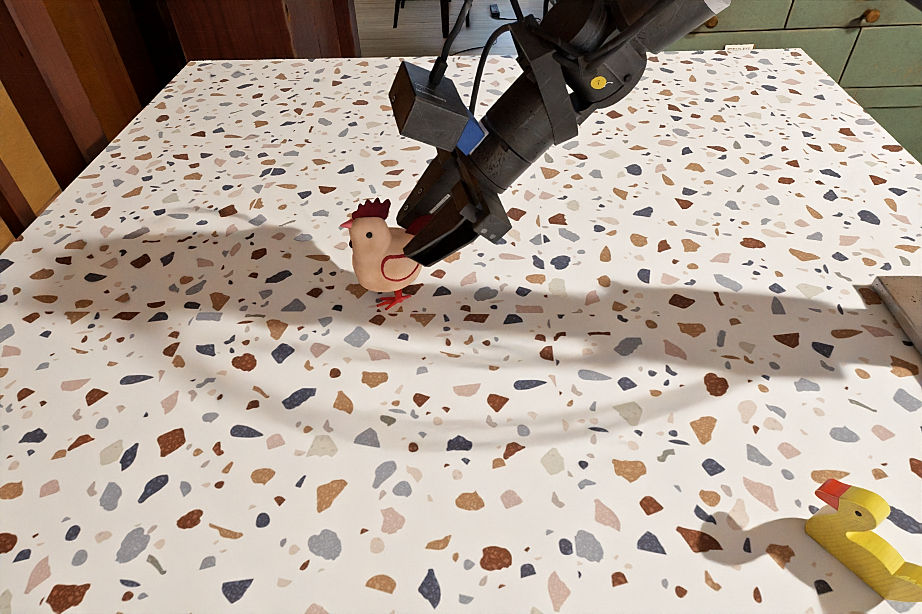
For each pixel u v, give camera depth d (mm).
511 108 470
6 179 830
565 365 518
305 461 457
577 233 658
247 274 627
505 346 537
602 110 877
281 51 1655
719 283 589
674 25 412
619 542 402
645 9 409
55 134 939
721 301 570
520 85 468
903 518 407
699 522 410
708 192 708
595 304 573
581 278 602
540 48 438
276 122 888
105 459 465
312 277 619
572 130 477
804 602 370
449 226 496
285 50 1653
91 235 690
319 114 903
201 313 585
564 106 459
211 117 909
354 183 753
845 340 528
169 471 455
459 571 391
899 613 364
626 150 788
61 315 591
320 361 532
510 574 389
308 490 439
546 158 781
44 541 418
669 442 457
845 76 1578
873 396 482
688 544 399
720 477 434
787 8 1468
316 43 1897
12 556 411
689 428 466
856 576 380
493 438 466
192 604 383
